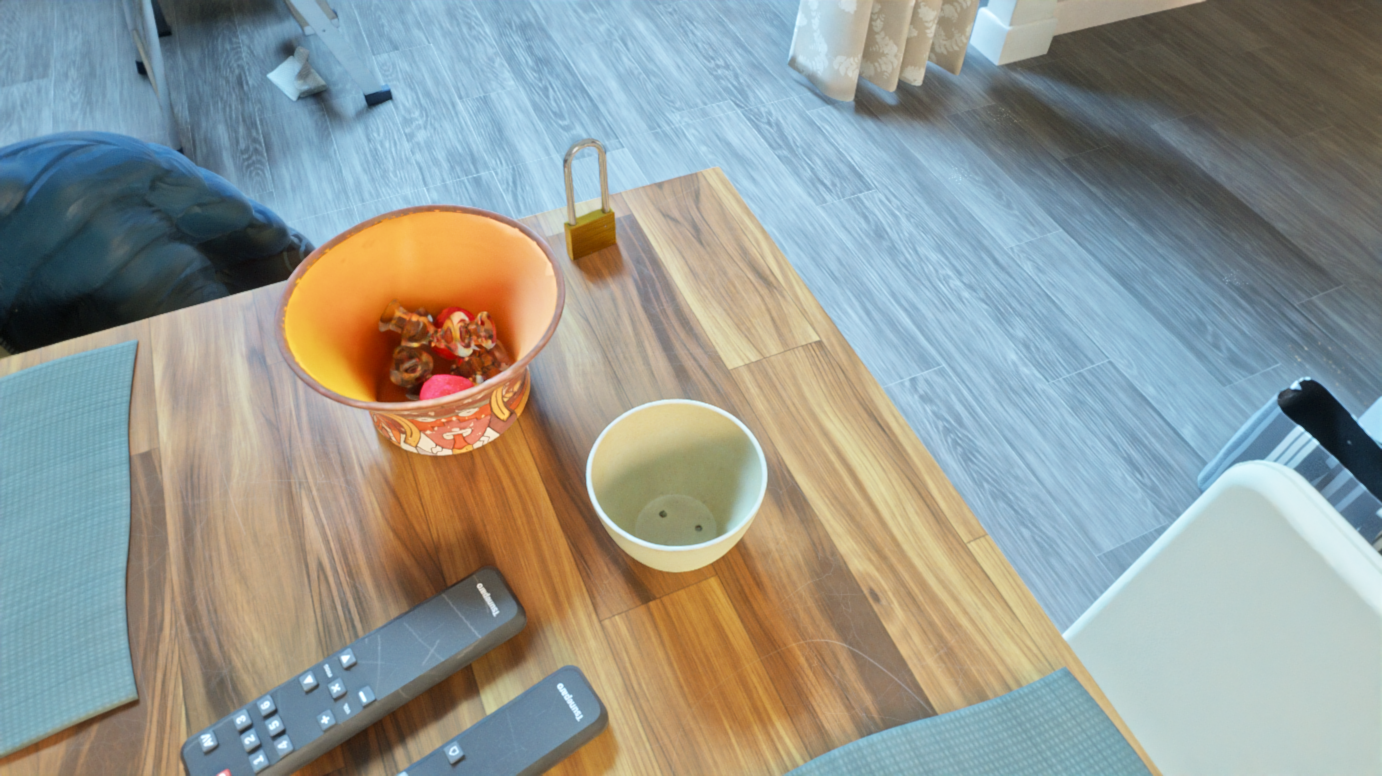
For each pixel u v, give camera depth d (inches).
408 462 22.68
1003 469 58.95
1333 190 78.77
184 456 22.61
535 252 22.45
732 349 25.33
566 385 24.37
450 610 19.44
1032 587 53.59
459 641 19.00
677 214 28.93
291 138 79.70
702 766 18.18
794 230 73.34
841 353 25.33
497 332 24.30
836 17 77.95
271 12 93.47
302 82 84.01
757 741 18.53
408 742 18.33
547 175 77.09
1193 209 76.46
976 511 56.87
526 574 20.80
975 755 18.31
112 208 26.96
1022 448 60.06
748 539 21.52
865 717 18.89
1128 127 83.86
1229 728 23.20
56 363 24.27
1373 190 78.97
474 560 20.99
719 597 20.56
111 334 25.15
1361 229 75.47
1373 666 19.34
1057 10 91.53
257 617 19.95
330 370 20.98
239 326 25.45
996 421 61.45
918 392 62.90
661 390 24.34
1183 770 24.91
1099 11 94.25
